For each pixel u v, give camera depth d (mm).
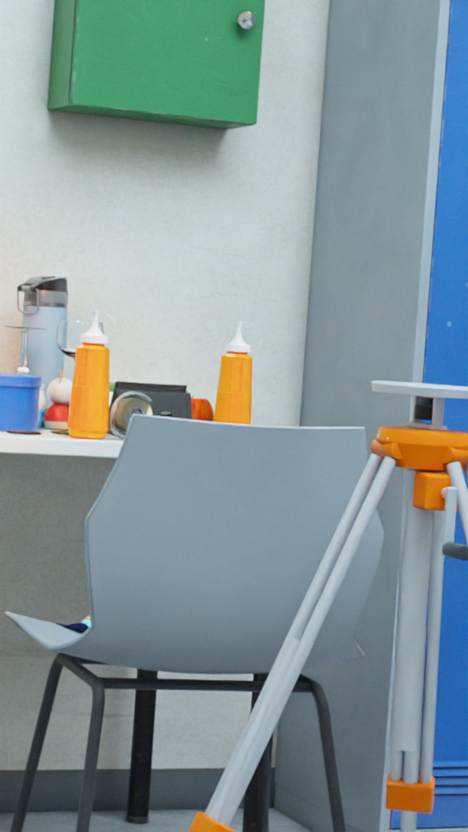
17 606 4115
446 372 3880
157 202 4168
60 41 4016
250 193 4237
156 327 4183
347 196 4147
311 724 4180
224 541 2974
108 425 3449
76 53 3933
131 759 4123
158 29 3987
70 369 4125
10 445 3344
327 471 3006
